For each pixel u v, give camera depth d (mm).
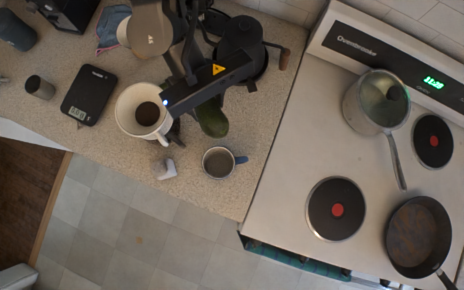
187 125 681
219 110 437
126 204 1530
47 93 656
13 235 1470
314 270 758
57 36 717
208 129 409
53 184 1533
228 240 1512
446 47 541
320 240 650
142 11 249
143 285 1455
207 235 1514
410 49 547
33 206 1506
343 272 693
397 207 666
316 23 691
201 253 1497
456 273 639
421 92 647
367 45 595
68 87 691
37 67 700
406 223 646
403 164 685
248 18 563
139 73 701
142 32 263
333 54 673
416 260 630
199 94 293
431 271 594
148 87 502
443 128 698
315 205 656
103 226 1504
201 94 295
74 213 1510
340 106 706
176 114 299
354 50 628
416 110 712
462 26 464
